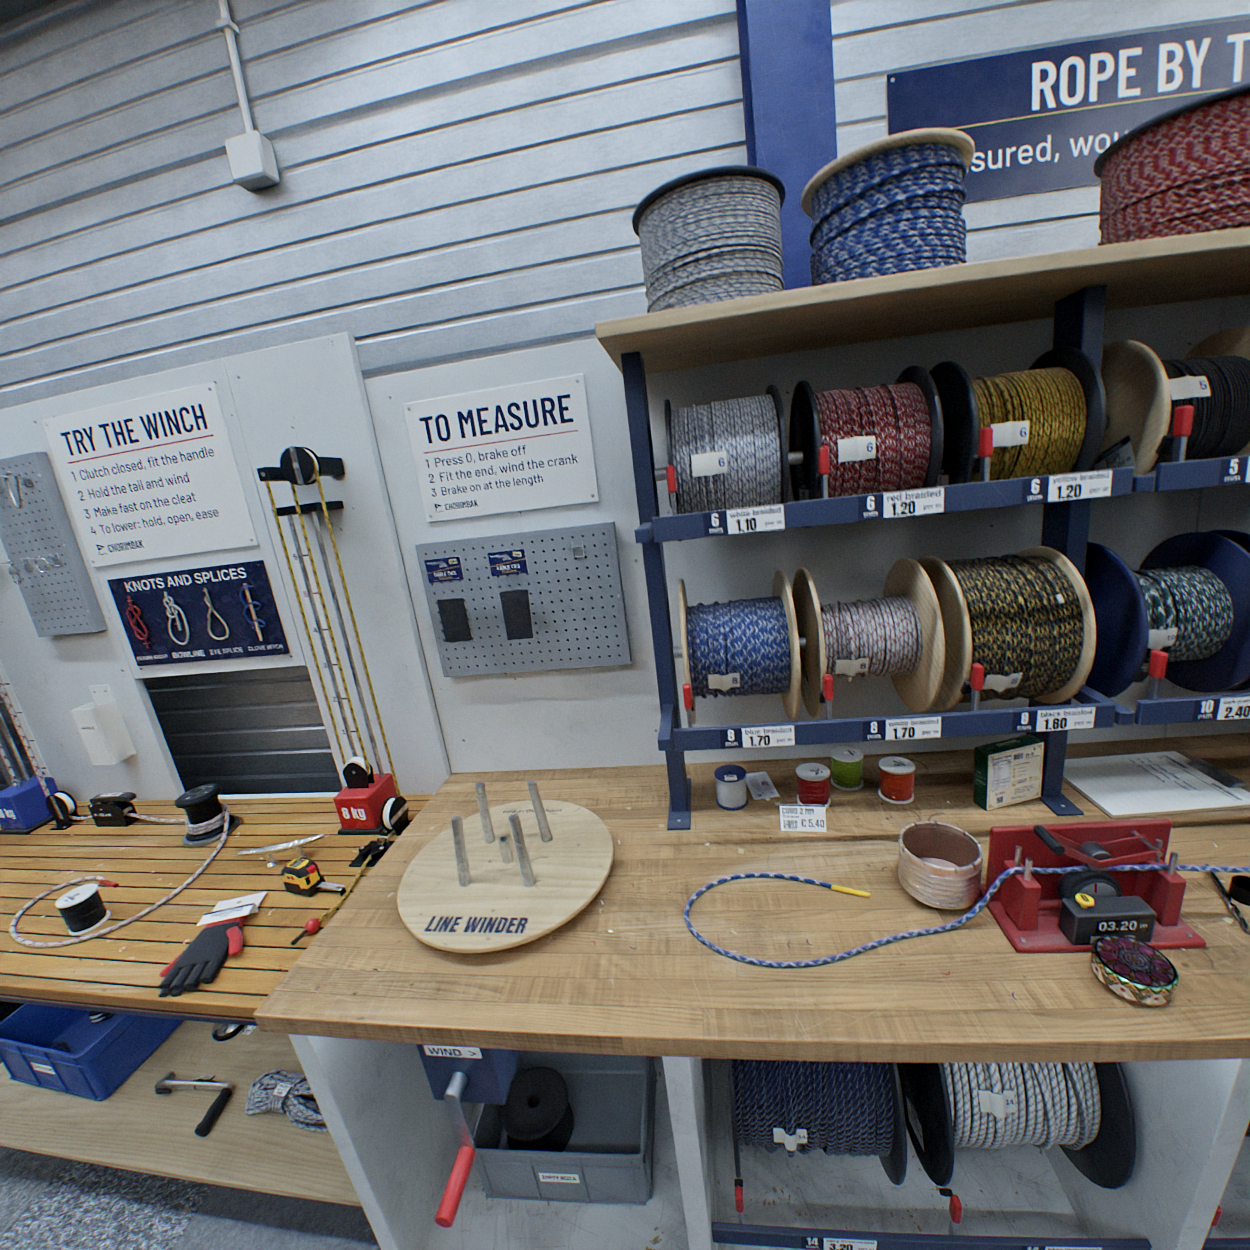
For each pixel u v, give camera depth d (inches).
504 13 45.65
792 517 33.68
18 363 60.52
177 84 50.39
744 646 39.87
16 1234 47.90
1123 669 36.00
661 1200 44.72
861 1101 36.49
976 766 42.05
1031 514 44.66
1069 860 31.37
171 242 54.78
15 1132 50.45
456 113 48.29
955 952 30.27
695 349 38.89
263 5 47.60
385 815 51.40
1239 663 35.04
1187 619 35.60
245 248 53.88
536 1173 44.71
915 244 31.09
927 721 35.31
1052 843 29.04
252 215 52.96
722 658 39.78
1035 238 45.31
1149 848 29.07
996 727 34.84
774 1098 37.61
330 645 55.49
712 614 41.37
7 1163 54.31
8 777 66.46
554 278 51.15
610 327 32.82
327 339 47.17
